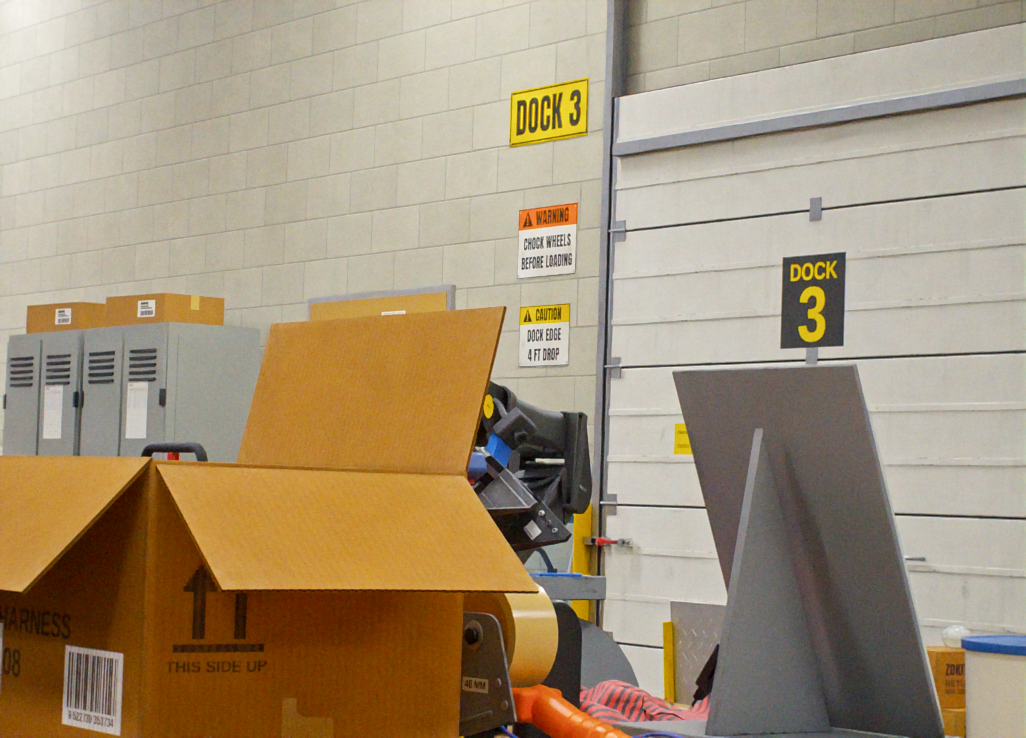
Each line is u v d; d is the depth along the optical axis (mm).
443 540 1992
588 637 6363
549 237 10429
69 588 2021
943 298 8420
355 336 2300
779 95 9171
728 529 2446
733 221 9347
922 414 8476
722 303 9373
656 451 9649
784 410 2326
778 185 9148
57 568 2043
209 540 1865
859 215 8785
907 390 8541
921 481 8462
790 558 2349
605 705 2495
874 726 2358
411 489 2036
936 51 8517
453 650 2077
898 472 8555
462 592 1947
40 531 1932
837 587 2341
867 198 8757
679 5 9804
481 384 2108
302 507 1951
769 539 2335
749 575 2319
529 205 10564
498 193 10758
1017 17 8319
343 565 1907
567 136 10363
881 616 2303
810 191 9003
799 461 2330
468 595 2190
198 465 1941
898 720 2328
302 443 2320
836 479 2296
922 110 8556
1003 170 8231
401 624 2047
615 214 9943
